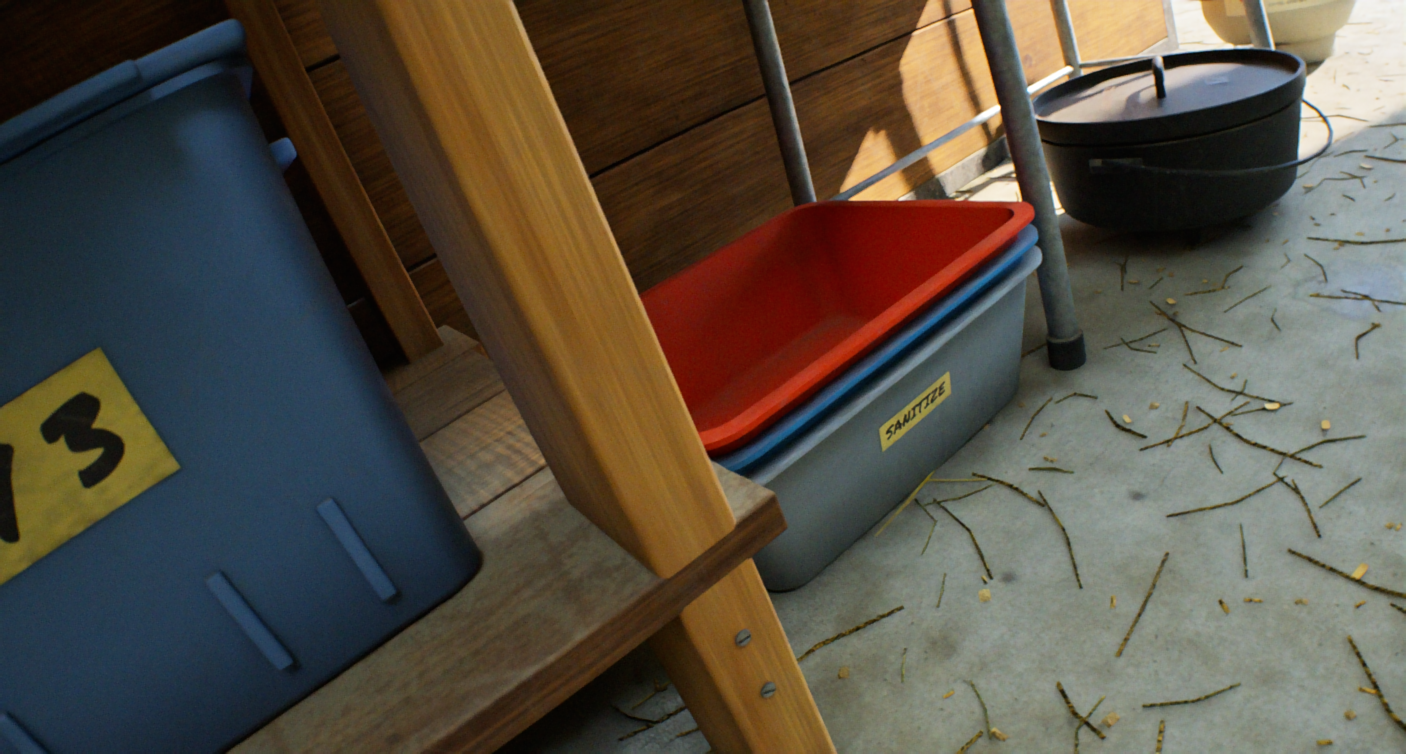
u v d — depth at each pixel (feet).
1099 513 1.528
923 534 1.701
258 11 1.746
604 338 0.780
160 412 0.739
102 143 0.653
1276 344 1.739
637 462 0.829
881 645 1.463
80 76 1.770
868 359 1.551
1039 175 1.856
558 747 1.524
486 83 0.664
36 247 0.634
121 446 0.717
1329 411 1.459
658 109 2.793
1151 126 2.077
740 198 3.065
